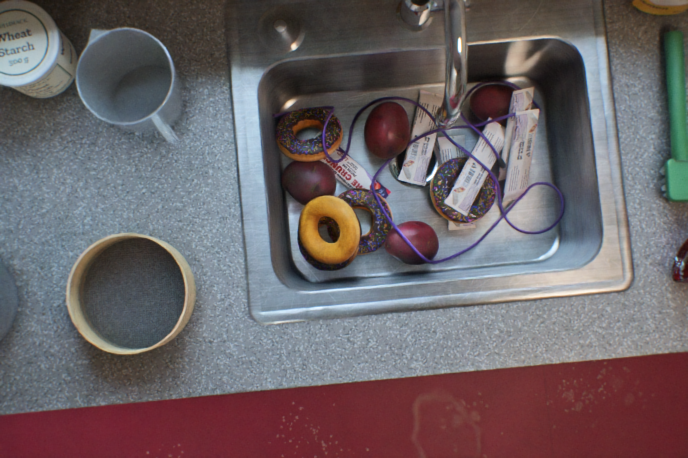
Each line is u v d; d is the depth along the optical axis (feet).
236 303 3.990
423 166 4.539
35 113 4.050
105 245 3.927
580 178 4.222
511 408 6.877
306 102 4.619
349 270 4.558
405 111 4.492
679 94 3.946
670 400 6.882
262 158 4.031
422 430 6.865
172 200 4.023
